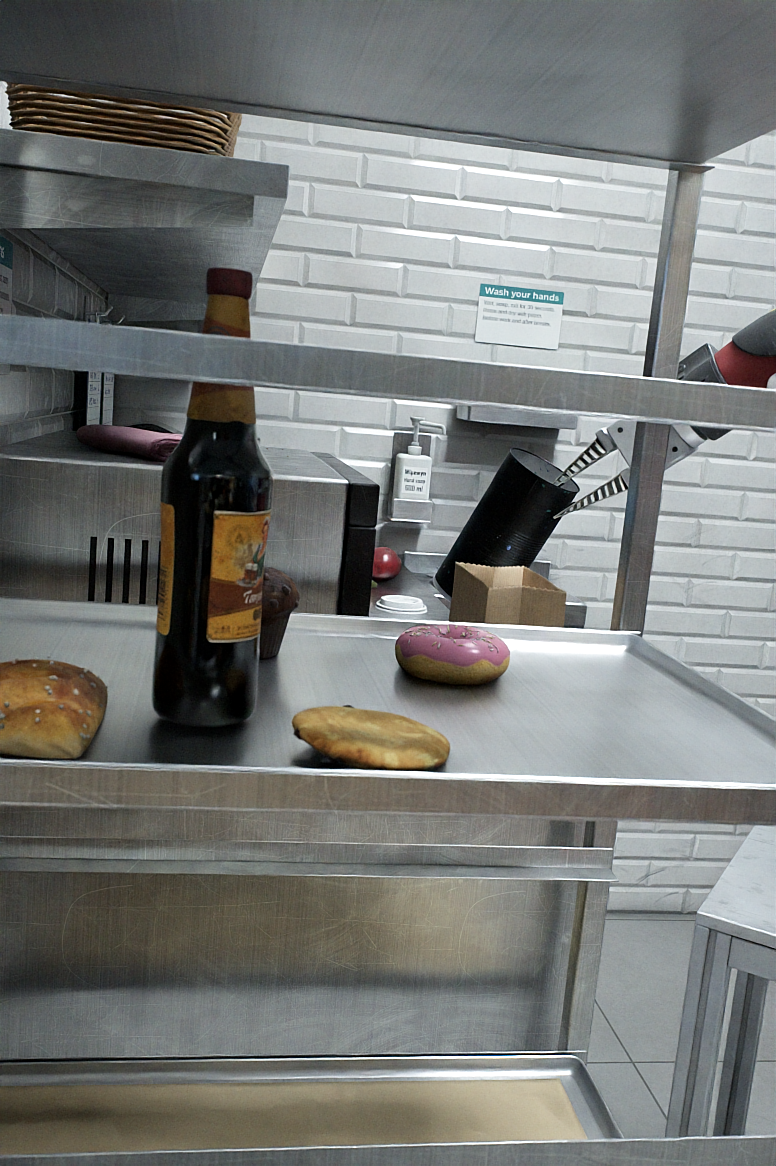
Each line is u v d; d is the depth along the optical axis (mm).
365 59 716
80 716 612
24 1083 990
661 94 735
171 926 1076
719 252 2550
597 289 2523
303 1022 1117
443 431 2409
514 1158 621
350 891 1098
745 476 2663
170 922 1075
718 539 2682
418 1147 610
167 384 2414
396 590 2142
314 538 1061
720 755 709
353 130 2376
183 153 956
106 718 671
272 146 2356
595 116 802
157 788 549
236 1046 1110
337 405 2480
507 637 988
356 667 852
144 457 1110
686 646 2722
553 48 662
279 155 2362
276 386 521
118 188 962
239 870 978
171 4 646
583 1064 1067
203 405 636
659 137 845
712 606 2715
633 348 2564
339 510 1060
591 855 1050
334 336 2450
